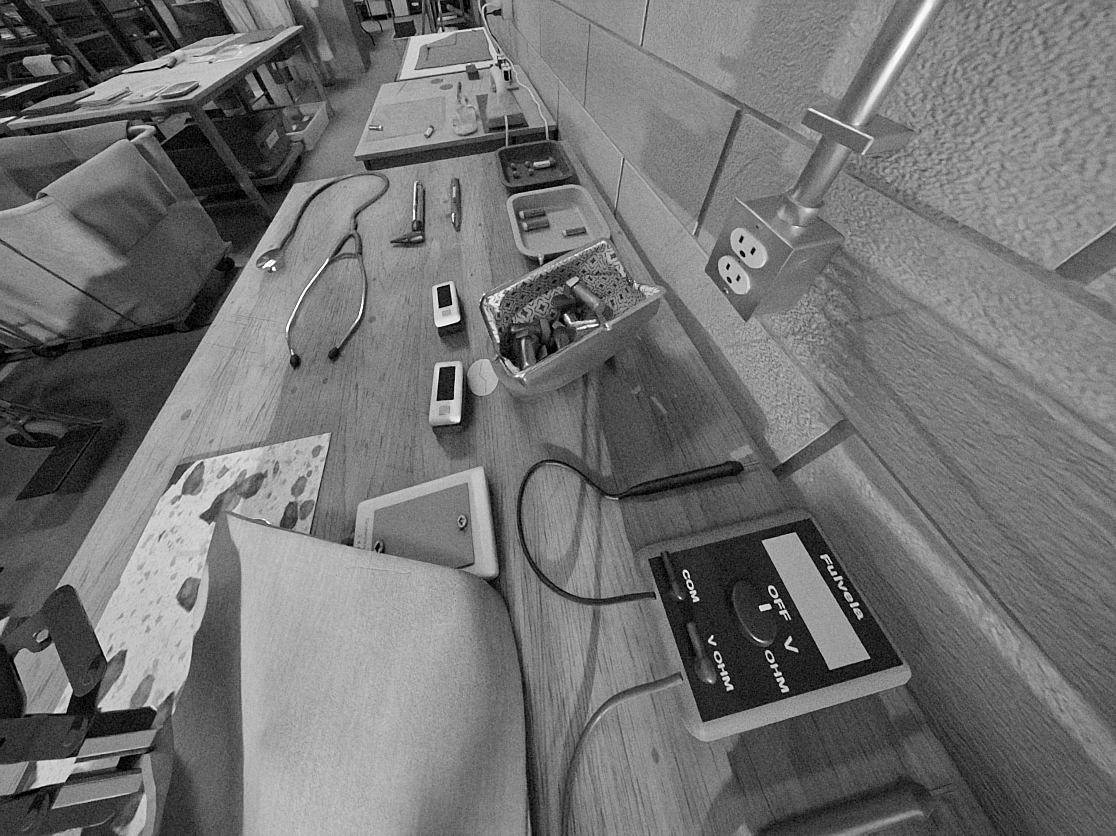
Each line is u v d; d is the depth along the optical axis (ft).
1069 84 0.485
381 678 0.703
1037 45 0.507
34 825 0.541
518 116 3.193
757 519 0.914
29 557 3.066
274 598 0.783
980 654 0.690
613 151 2.111
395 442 1.208
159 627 0.915
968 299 0.624
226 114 10.154
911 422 0.746
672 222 1.573
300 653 0.720
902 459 0.775
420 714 0.685
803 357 0.992
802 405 1.022
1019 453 0.591
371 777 0.632
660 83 1.491
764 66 0.967
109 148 3.780
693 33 1.234
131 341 4.763
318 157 8.504
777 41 0.916
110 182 3.667
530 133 3.282
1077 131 0.485
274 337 1.585
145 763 0.610
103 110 4.882
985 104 0.567
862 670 0.712
